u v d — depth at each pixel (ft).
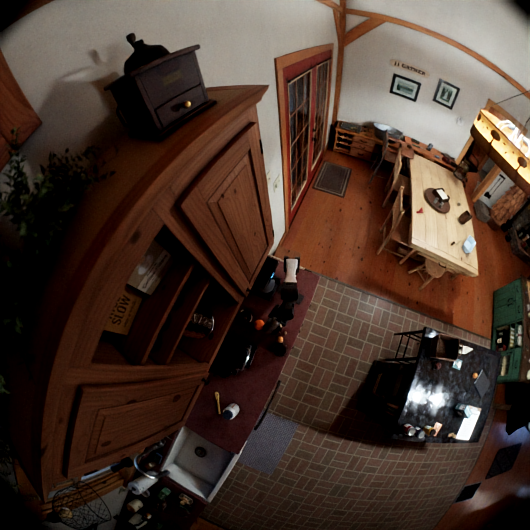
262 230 2.862
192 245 1.553
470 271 4.914
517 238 6.628
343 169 10.756
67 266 0.704
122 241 0.884
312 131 7.272
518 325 3.867
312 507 3.658
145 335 1.482
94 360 0.982
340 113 9.928
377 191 9.867
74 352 0.683
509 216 6.490
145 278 1.505
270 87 3.209
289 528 3.066
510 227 7.114
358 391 5.931
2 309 0.342
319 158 10.632
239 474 4.713
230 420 3.582
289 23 2.406
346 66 7.045
